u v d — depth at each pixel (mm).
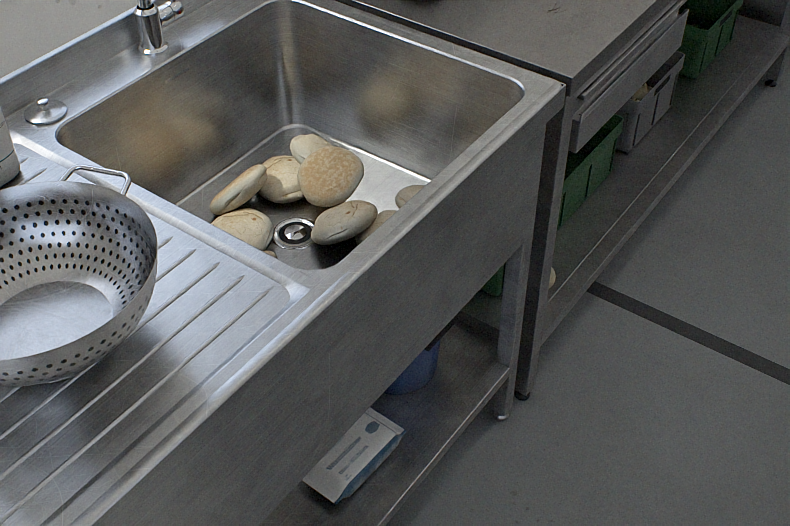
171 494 1117
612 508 2032
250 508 1295
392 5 1803
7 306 1197
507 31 1729
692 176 2858
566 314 2220
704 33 2769
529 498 2051
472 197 1487
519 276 1876
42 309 1193
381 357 1448
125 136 1652
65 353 1019
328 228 1677
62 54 1584
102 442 1083
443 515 2023
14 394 1135
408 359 1538
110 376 1154
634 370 2309
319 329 1238
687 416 2207
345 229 1668
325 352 1291
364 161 1915
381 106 1840
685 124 2715
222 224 1715
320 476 1823
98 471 1055
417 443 1919
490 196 1545
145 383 1145
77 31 1745
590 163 2363
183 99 1734
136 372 1158
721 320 2427
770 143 2975
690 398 2245
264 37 1851
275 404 1235
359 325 1343
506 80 1626
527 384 2192
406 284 1416
